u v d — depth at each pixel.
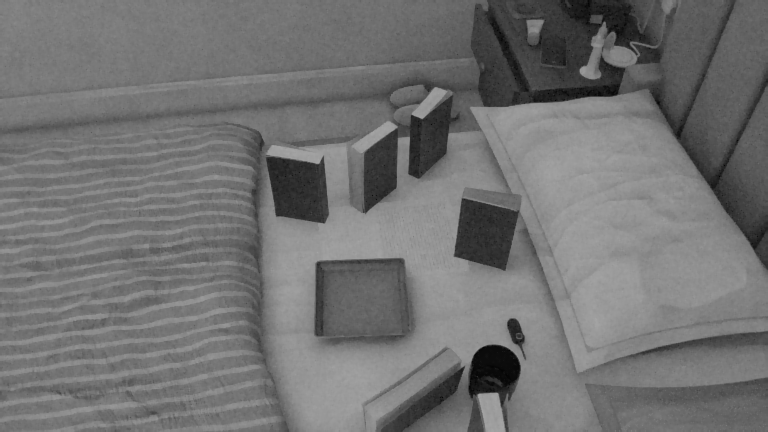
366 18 2.456
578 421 1.172
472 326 1.301
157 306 1.233
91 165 1.476
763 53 1.320
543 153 1.410
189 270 1.299
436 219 1.482
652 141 1.404
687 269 1.211
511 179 1.466
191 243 1.339
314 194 1.408
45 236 1.361
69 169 1.473
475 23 2.198
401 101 2.620
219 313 1.208
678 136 1.705
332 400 1.197
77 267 1.301
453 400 1.198
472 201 1.279
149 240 1.349
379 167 1.440
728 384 1.141
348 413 1.181
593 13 2.012
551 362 1.249
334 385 1.216
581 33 2.021
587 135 1.420
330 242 1.437
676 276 1.208
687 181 1.334
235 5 2.344
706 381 1.222
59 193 1.439
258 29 2.426
